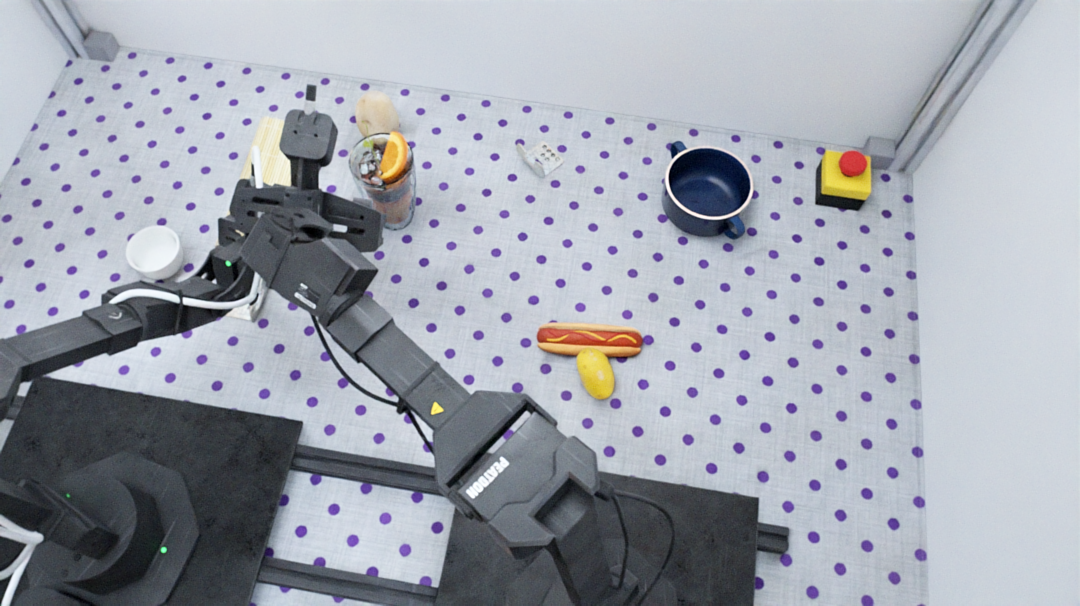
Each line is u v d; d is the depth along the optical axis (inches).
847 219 50.86
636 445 44.50
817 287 48.77
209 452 42.68
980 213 42.02
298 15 51.05
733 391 45.89
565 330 46.22
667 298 48.38
